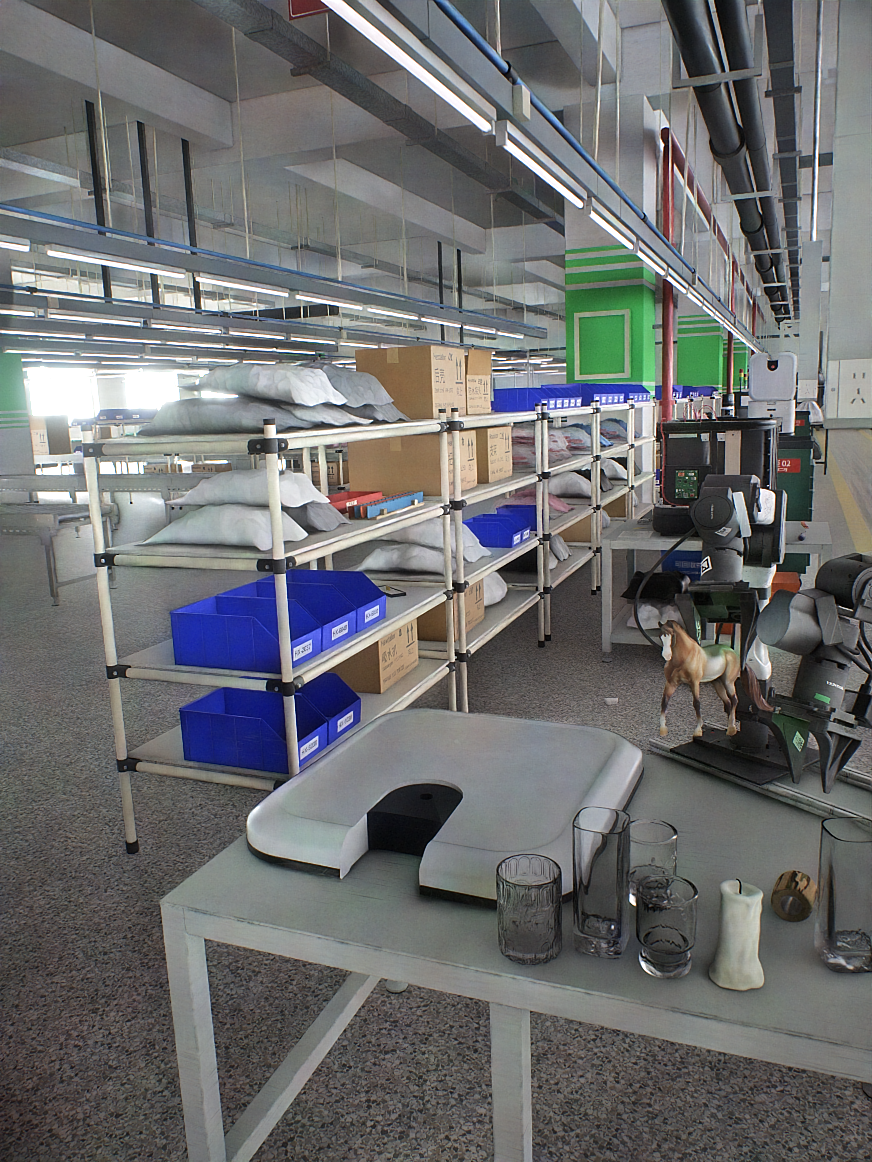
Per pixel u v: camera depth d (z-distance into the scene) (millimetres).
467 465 3777
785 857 1301
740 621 1256
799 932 1119
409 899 1232
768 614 1100
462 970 1086
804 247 4279
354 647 2668
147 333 11350
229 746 2483
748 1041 966
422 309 9800
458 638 3727
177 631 2472
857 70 1298
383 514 2958
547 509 4661
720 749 1629
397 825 1343
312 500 2653
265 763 2448
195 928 1236
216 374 2576
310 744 2514
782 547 1524
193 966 1264
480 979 1078
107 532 6626
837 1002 987
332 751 1601
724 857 1309
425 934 1149
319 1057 1624
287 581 3034
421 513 3135
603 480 6568
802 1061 948
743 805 1471
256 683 2362
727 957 1017
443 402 3620
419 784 1441
